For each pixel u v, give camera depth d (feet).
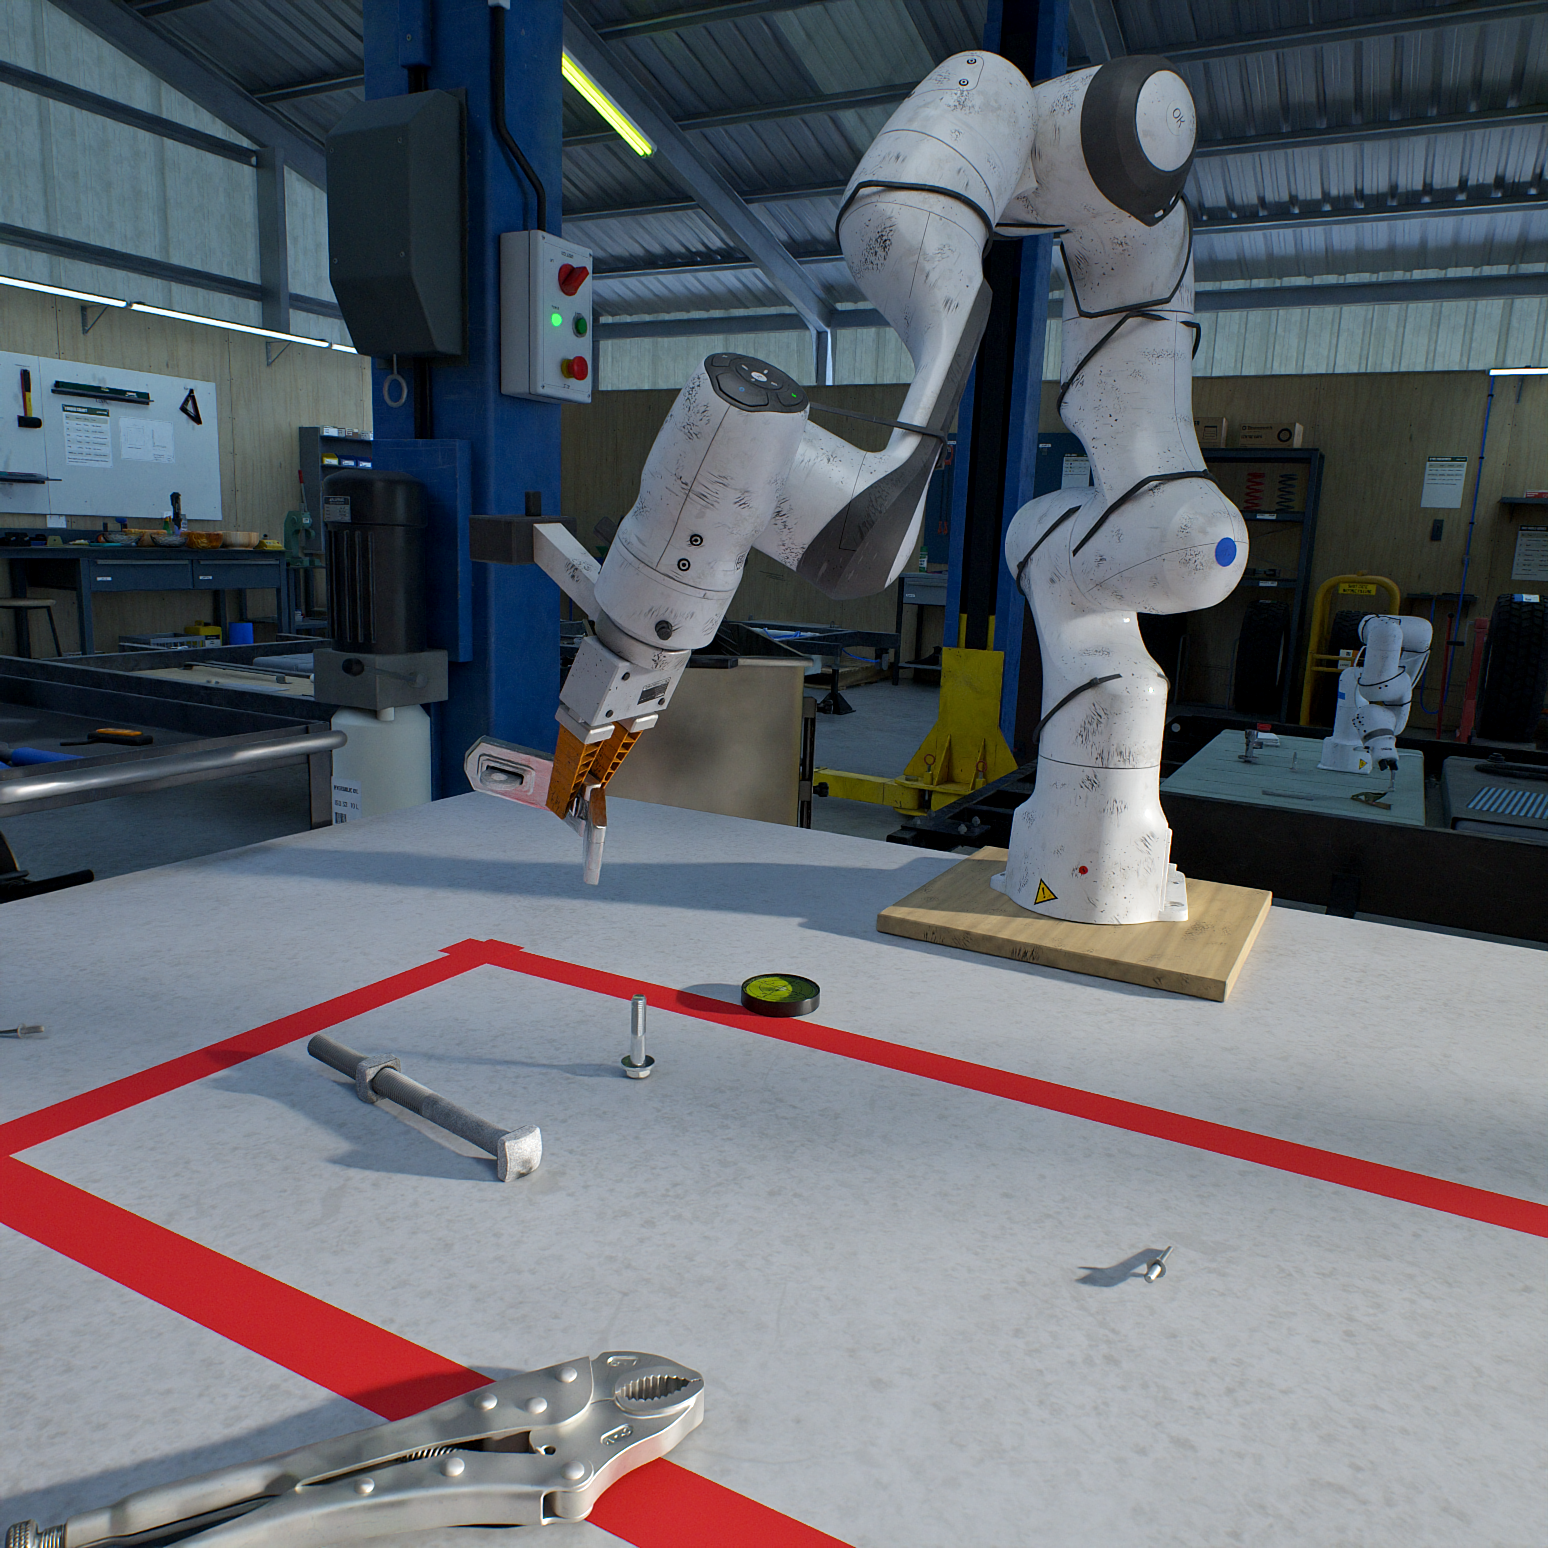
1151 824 3.550
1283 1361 1.733
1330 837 8.487
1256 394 28.186
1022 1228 2.044
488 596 6.888
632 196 29.534
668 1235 1.982
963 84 2.818
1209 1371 1.705
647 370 36.841
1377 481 27.292
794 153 26.435
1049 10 14.514
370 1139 2.250
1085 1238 2.022
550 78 6.782
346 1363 1.649
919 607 32.671
